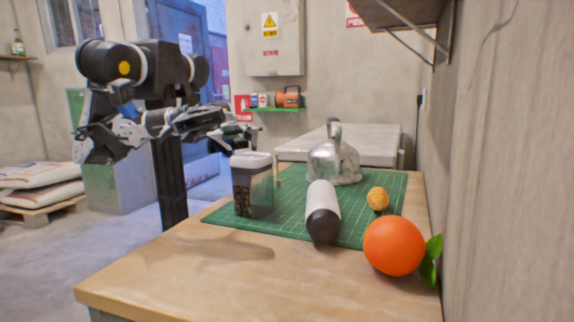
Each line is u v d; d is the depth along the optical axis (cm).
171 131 56.6
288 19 214.3
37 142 352.2
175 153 91.7
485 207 25.0
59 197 280.5
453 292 36.7
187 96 91.8
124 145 66.2
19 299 171.2
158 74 80.2
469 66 36.3
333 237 58.8
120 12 277.9
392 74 211.0
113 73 69.2
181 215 95.9
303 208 79.5
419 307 43.7
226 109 90.2
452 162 44.2
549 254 13.9
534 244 15.5
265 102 240.7
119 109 60.0
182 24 326.9
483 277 24.3
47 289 179.2
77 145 72.8
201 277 51.8
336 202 68.1
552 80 14.7
